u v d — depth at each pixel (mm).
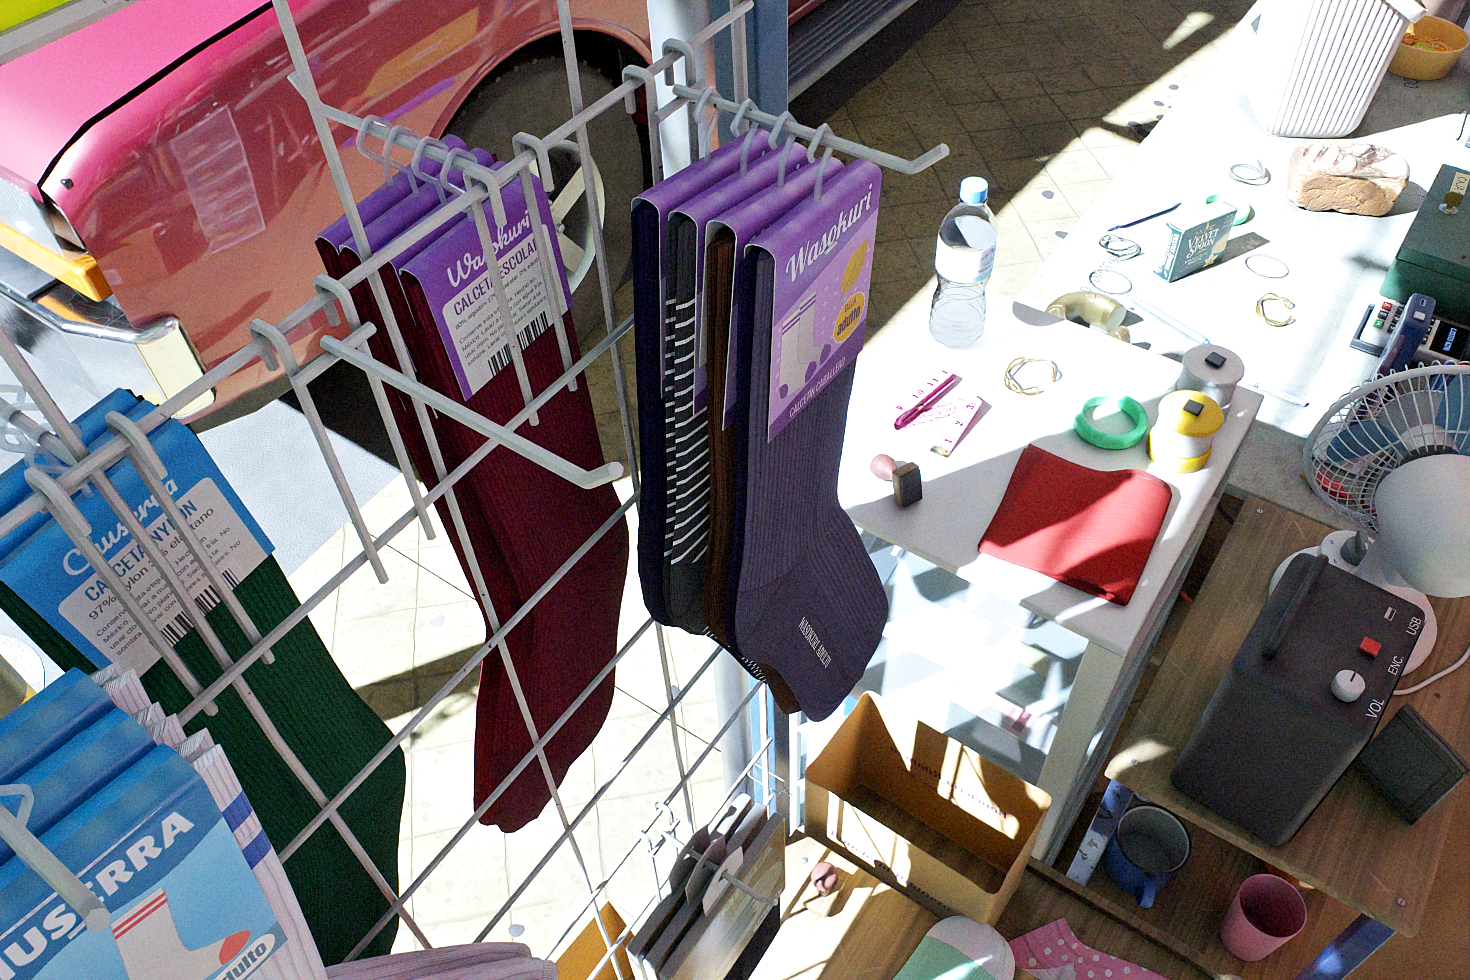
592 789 1930
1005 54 3610
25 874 242
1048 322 1268
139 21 1653
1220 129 1879
